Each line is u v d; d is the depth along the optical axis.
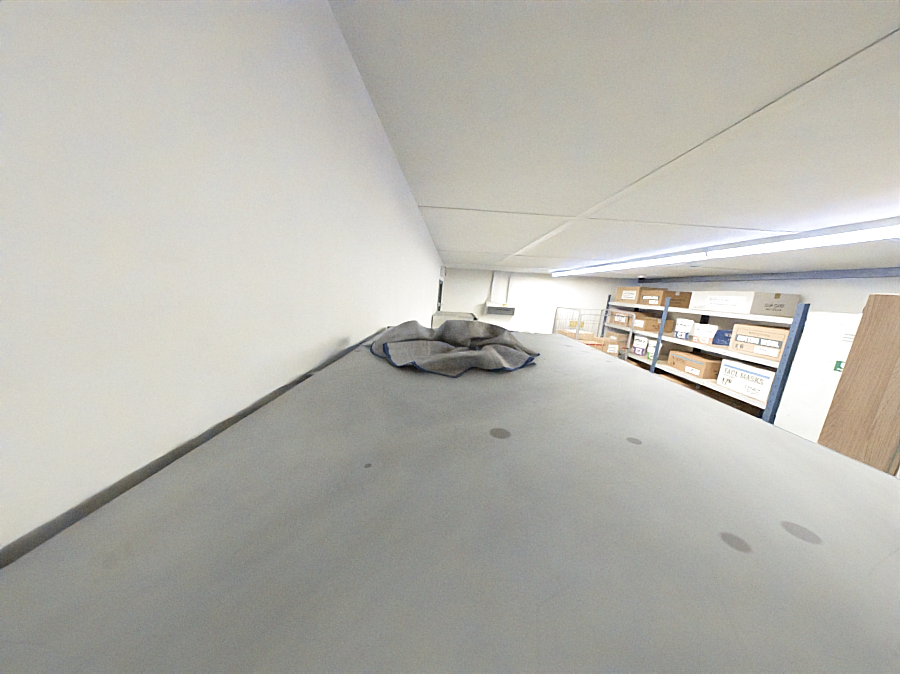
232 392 0.207
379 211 0.542
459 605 0.089
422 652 0.077
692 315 3.319
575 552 0.109
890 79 0.347
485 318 4.256
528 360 0.373
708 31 0.299
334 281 0.367
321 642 0.078
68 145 0.110
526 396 0.269
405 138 0.552
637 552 0.111
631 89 0.388
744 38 0.304
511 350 0.402
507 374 0.337
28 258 0.102
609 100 0.412
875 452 0.838
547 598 0.092
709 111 0.424
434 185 0.799
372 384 0.278
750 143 0.502
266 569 0.096
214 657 0.074
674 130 0.476
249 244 0.211
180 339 0.163
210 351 0.185
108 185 0.124
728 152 0.536
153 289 0.146
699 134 0.483
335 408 0.221
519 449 0.178
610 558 0.108
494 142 0.548
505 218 1.119
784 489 0.154
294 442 0.172
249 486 0.134
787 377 2.048
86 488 0.126
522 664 0.076
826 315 1.757
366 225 0.473
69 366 0.116
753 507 0.139
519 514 0.126
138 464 0.146
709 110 0.422
